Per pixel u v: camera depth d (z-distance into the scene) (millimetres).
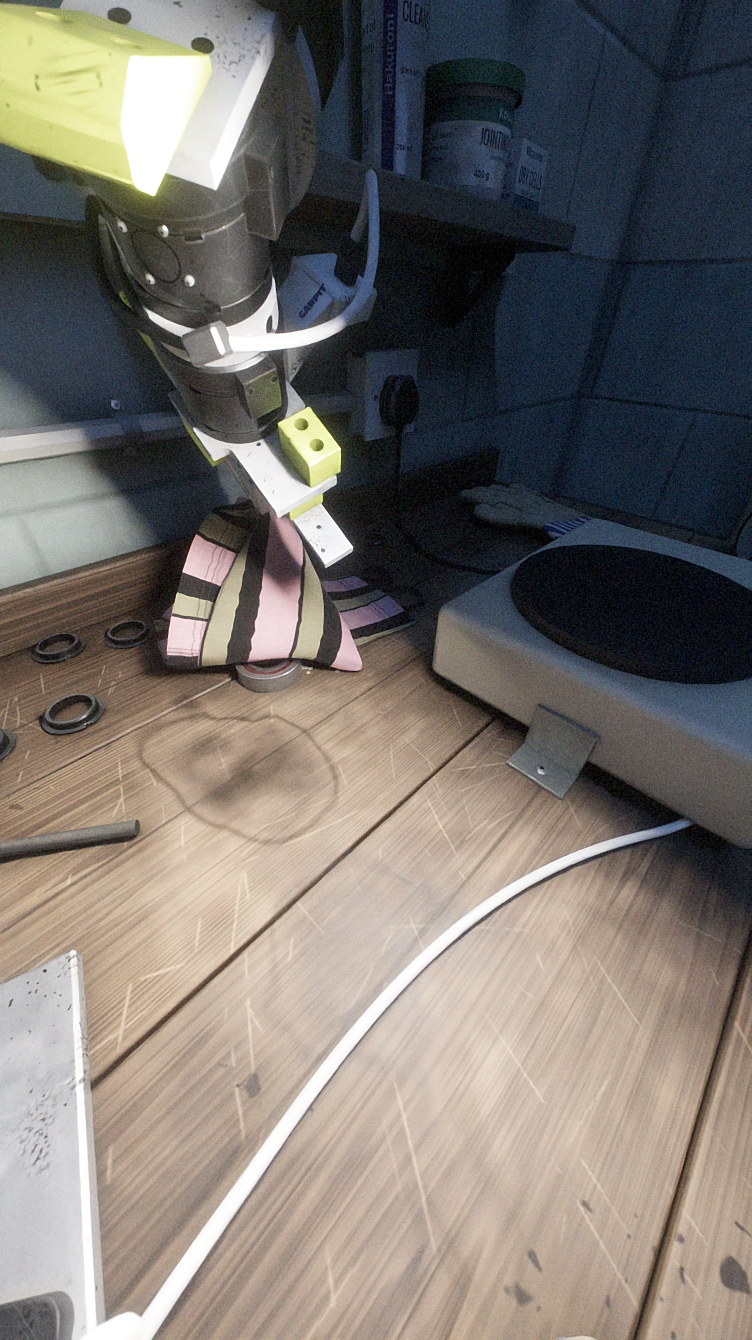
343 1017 188
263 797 271
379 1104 168
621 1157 159
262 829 254
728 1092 173
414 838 253
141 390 369
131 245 153
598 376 879
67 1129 153
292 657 342
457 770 291
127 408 367
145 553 416
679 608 291
